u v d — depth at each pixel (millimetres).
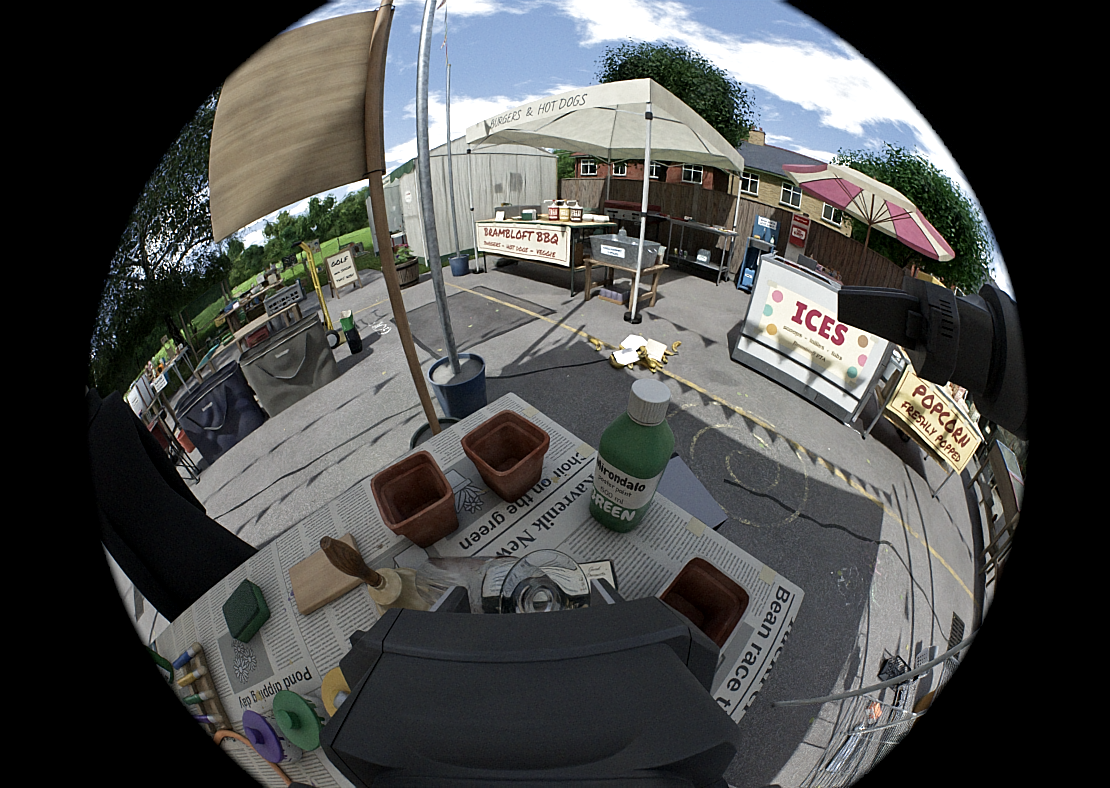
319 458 1312
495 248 3321
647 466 263
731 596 224
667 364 1985
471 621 73
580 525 367
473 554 333
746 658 212
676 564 319
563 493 404
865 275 2267
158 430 612
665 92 1195
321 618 233
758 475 1249
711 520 922
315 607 236
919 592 452
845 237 2241
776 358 1749
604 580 136
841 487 1124
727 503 1148
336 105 276
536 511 383
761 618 246
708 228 3294
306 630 213
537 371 1898
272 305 1661
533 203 5139
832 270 2358
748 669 200
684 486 1039
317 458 1311
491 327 2416
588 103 1468
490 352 2094
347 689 145
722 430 1492
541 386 1779
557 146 3419
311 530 327
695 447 1404
